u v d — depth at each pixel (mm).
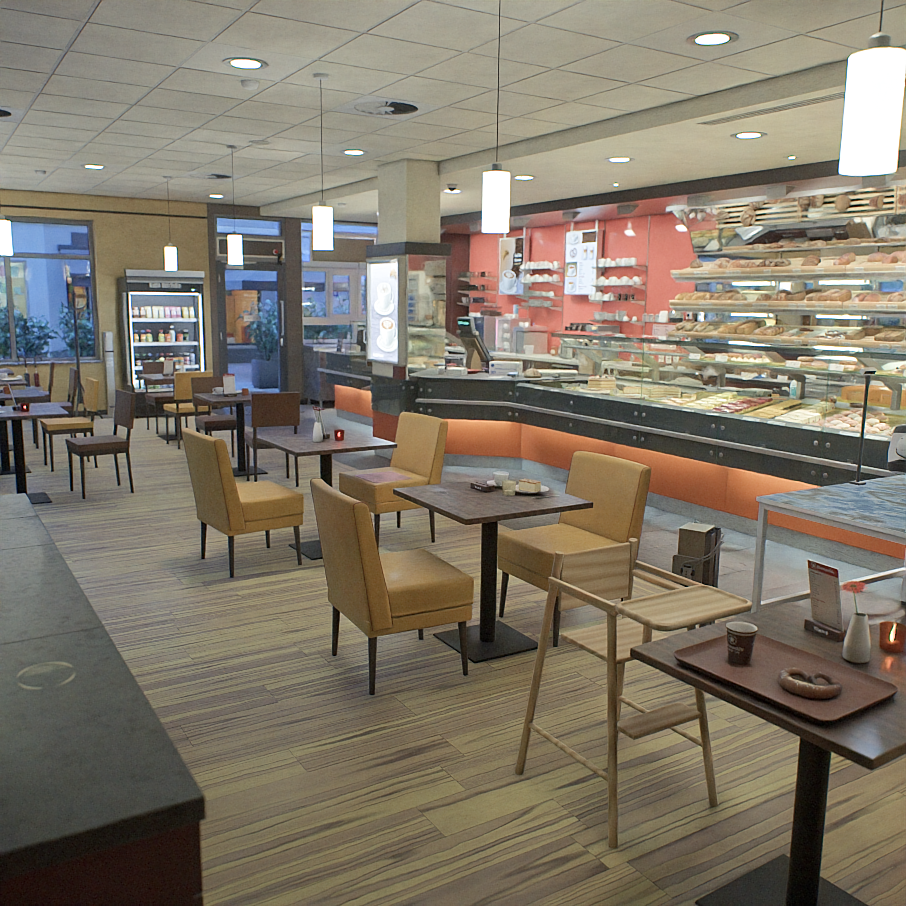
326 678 3902
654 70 5204
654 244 11104
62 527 6390
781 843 2748
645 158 7571
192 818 1324
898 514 3893
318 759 3214
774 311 9150
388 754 3256
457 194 10299
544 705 3667
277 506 5379
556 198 10573
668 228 10879
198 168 9380
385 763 3192
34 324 13976
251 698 3697
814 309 8691
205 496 5360
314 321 13991
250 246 13186
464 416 8710
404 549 5936
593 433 7608
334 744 3324
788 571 5553
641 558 5797
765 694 2089
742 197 9165
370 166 9087
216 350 13153
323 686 3821
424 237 8772
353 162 8837
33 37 4695
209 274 12925
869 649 2280
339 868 2600
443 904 2451
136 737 1503
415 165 8598
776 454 5818
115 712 1593
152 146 8046
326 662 4074
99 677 1738
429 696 3737
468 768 3165
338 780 3075
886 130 1994
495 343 13693
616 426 7350
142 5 4158
